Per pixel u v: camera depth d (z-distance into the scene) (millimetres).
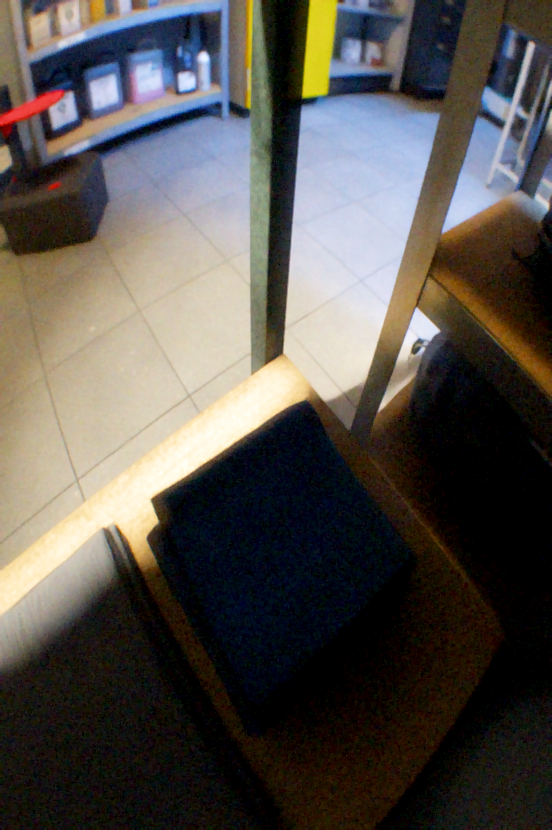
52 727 270
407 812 353
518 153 1570
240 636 284
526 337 320
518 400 317
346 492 357
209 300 941
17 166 895
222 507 340
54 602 333
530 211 486
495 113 2283
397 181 1417
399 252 1133
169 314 907
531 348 313
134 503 414
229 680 291
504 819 209
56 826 215
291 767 295
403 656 355
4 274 971
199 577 304
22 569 354
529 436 444
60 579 346
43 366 797
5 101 915
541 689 319
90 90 1216
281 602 302
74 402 755
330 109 1849
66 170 1048
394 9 1851
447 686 338
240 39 1357
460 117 242
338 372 855
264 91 281
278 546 327
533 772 227
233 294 959
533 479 437
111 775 260
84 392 770
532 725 285
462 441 508
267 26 237
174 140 1484
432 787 358
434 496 585
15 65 992
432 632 368
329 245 1108
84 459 691
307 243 1103
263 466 362
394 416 658
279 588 308
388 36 2013
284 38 243
